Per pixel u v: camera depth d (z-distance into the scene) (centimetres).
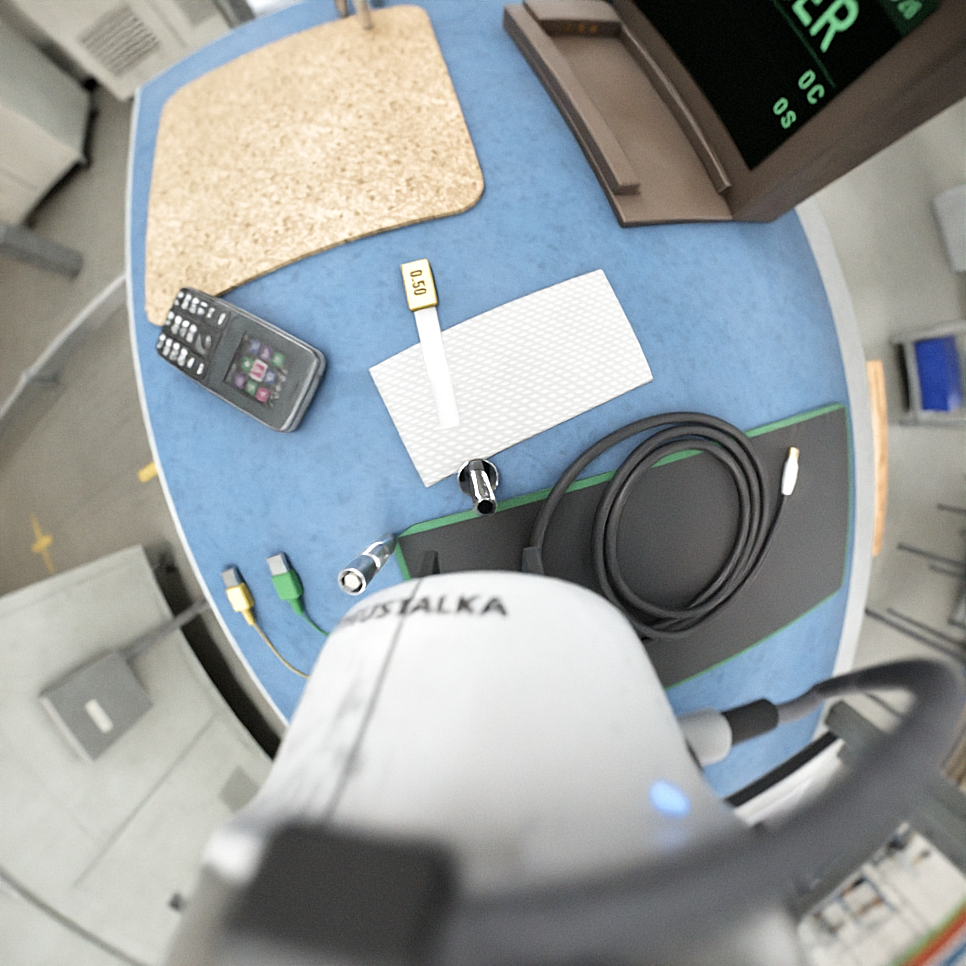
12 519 99.7
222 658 116.3
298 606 18.0
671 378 17.6
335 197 14.7
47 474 98.3
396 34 12.2
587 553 18.6
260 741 124.8
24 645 36.2
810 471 18.7
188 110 12.0
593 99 13.7
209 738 83.6
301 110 13.2
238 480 17.4
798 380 17.9
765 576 19.7
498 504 18.0
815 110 6.4
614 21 10.9
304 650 19.2
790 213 15.8
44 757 28.8
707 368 17.5
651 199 15.1
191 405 16.5
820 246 16.4
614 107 13.8
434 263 16.1
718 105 10.7
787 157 9.4
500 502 18.0
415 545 18.2
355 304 16.3
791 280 16.7
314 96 13.1
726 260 16.5
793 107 7.2
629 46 12.2
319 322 16.3
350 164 14.4
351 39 12.0
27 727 28.5
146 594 84.8
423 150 14.5
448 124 14.2
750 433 18.0
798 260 16.4
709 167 14.2
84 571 62.5
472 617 5.0
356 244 15.7
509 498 18.2
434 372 16.8
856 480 19.6
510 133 14.8
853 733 20.0
